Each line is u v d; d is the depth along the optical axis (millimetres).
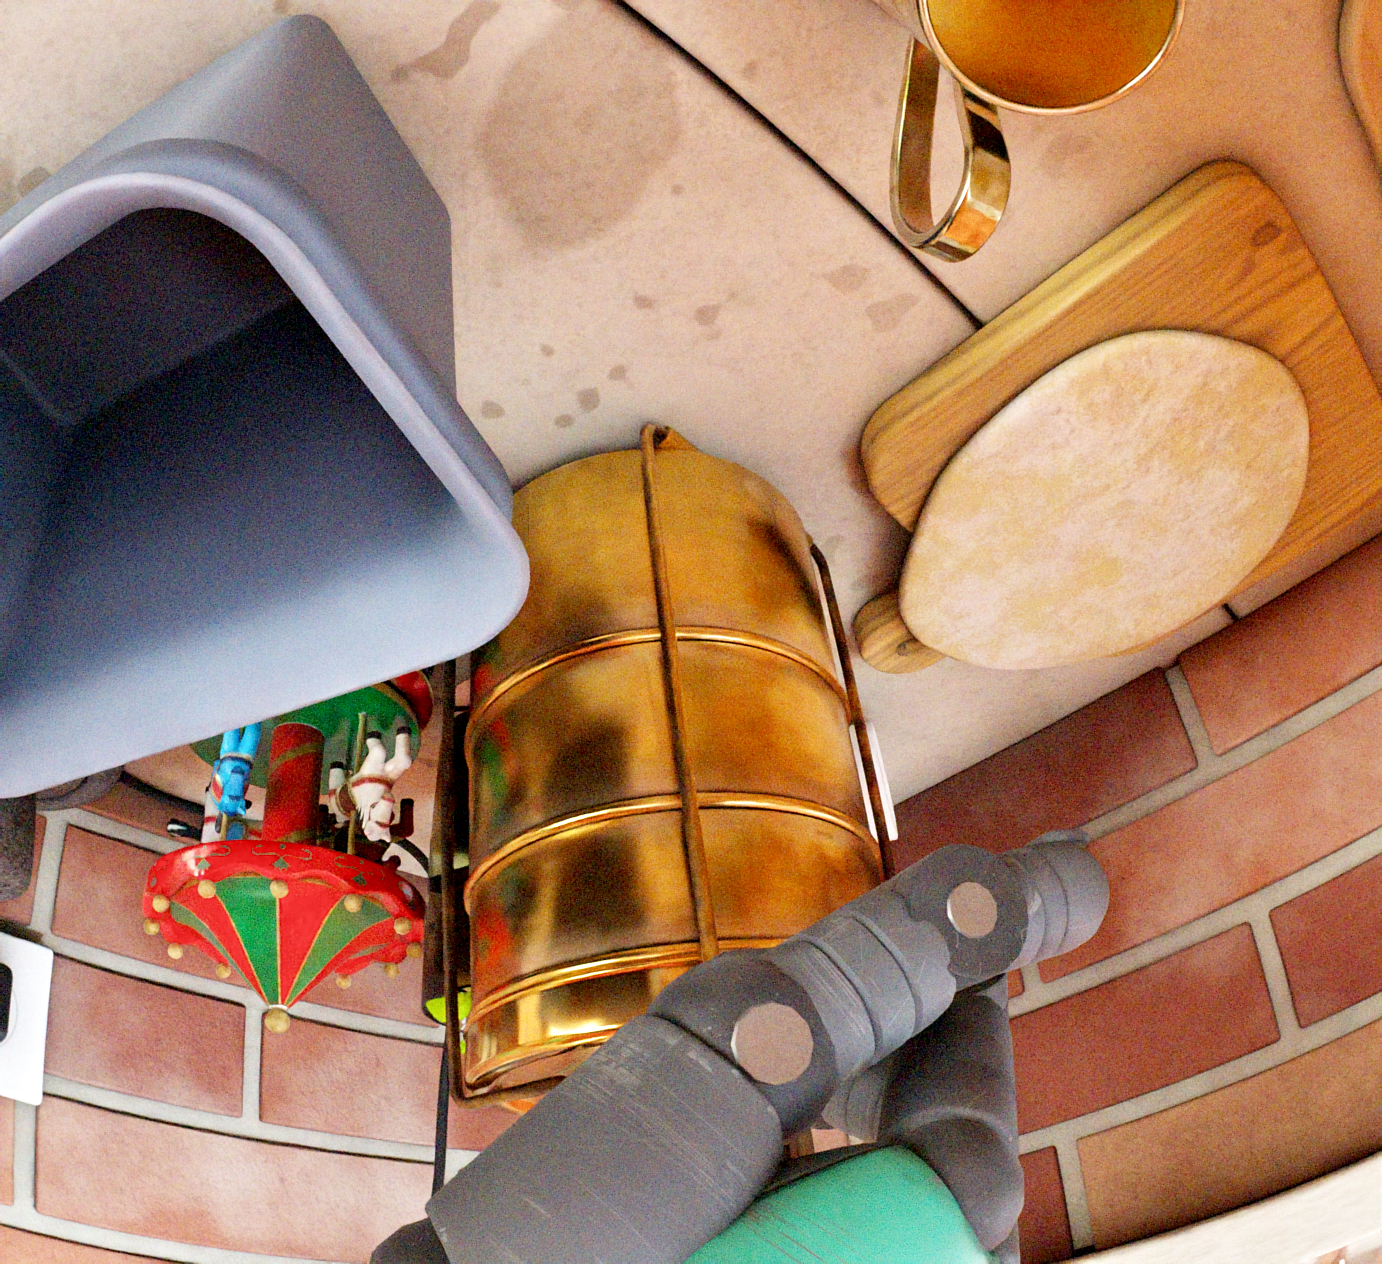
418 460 242
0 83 217
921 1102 149
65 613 267
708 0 242
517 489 387
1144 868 500
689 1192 122
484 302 317
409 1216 526
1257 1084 411
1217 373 331
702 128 275
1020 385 342
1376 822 413
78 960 468
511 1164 125
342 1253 484
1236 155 283
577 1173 121
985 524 390
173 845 545
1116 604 441
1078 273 315
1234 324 322
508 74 254
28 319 285
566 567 339
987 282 327
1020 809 569
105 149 222
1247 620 503
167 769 523
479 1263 113
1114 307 316
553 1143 126
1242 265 301
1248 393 340
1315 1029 403
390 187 241
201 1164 456
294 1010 550
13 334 288
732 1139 129
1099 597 436
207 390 295
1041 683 538
